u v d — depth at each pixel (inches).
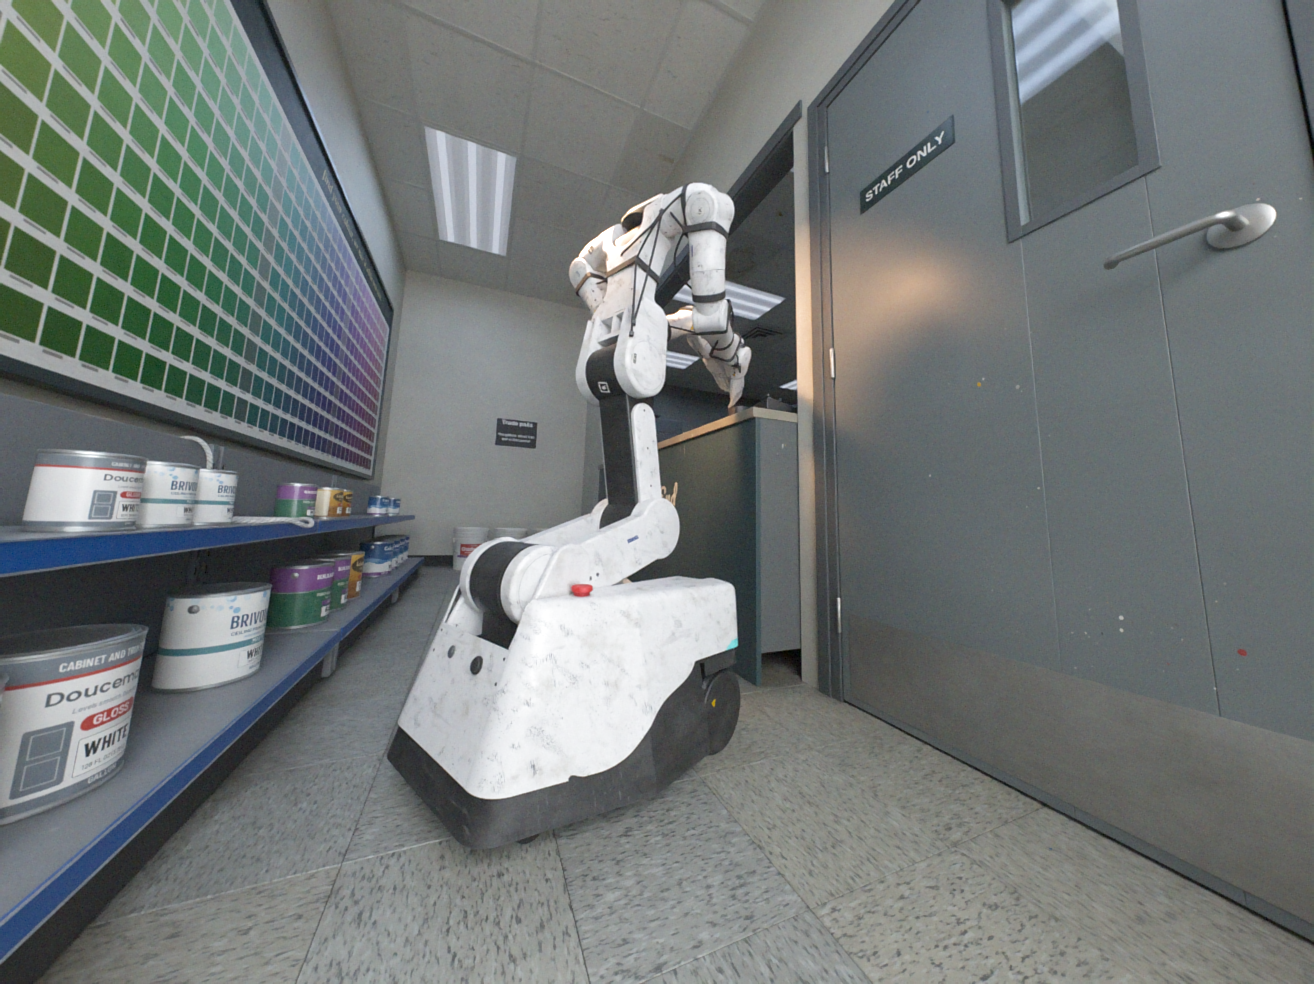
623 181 114.09
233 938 19.65
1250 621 23.21
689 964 19.14
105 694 21.97
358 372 107.40
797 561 55.81
